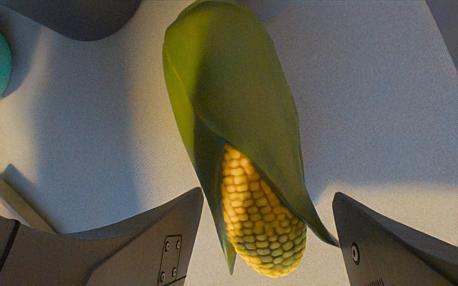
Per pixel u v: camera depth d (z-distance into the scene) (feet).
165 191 0.602
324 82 0.551
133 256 0.253
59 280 0.171
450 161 0.518
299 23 0.554
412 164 0.530
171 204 0.362
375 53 0.534
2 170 0.658
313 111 0.555
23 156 0.649
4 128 0.655
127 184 0.612
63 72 0.631
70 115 0.631
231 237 0.433
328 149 0.553
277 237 0.403
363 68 0.539
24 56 0.643
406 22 0.524
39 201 0.645
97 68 0.619
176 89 0.417
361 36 0.537
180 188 0.598
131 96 0.609
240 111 0.375
